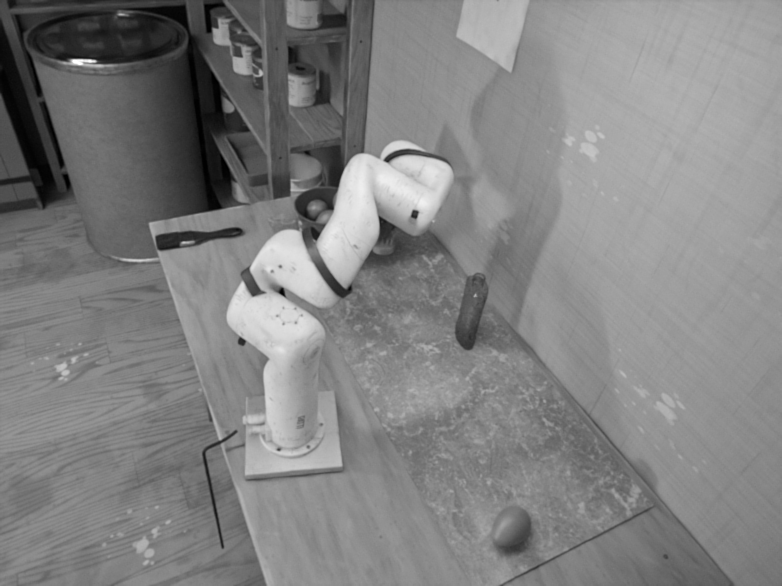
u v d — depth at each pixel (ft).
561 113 3.719
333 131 6.625
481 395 4.207
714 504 3.374
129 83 7.126
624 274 3.567
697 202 3.011
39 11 8.228
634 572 3.380
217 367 4.200
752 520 3.172
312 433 3.695
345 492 3.584
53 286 8.331
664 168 3.138
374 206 3.157
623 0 3.120
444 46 4.696
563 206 3.904
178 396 7.151
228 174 10.820
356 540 3.374
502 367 4.419
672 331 3.346
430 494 3.610
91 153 7.642
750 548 3.227
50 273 8.517
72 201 9.813
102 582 5.549
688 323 3.236
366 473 3.690
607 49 3.286
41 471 6.301
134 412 6.933
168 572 5.663
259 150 8.459
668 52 2.958
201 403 7.106
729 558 3.371
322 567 3.248
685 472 3.510
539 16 3.691
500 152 4.372
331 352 4.396
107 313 8.044
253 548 5.898
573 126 3.653
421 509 3.546
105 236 8.581
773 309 2.787
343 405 4.053
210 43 8.159
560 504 3.638
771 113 2.586
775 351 2.828
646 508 3.669
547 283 4.244
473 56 4.390
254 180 7.702
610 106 3.361
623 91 3.257
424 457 3.796
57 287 8.323
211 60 7.747
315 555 3.292
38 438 6.581
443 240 5.454
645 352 3.565
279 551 3.291
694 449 3.408
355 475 3.673
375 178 3.259
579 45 3.459
